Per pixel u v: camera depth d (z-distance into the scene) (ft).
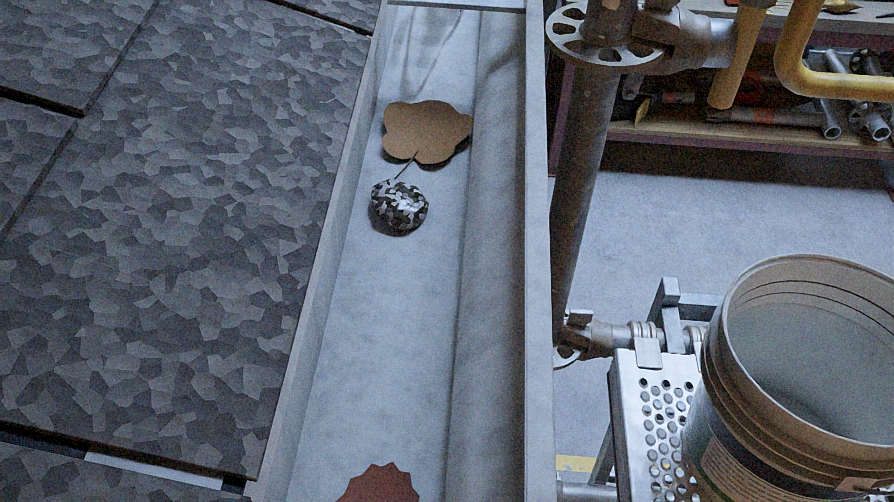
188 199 1.141
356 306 1.585
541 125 1.545
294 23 1.516
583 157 2.834
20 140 1.086
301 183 1.243
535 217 1.362
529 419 1.081
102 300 0.987
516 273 1.446
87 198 1.079
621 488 3.251
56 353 0.921
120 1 1.356
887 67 8.545
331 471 1.332
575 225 3.095
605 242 7.534
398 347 1.517
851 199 8.090
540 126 1.543
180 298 1.028
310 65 1.448
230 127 1.268
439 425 1.401
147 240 1.069
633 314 6.922
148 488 0.858
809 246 7.590
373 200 1.749
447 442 1.372
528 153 1.483
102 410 0.896
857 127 7.738
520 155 1.679
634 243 7.538
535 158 1.474
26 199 1.034
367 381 1.461
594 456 5.940
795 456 2.526
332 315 1.567
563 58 2.468
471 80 2.155
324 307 1.519
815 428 2.384
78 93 1.182
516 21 2.082
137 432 0.894
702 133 7.708
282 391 1.102
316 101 1.387
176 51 1.342
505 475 1.172
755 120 7.770
